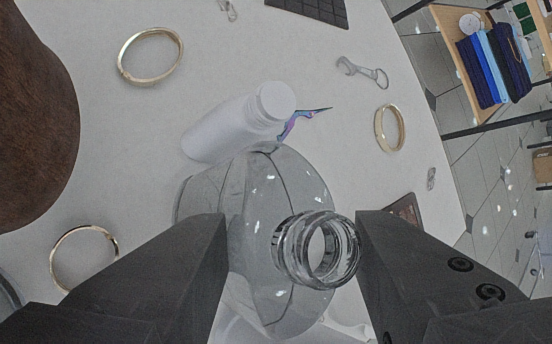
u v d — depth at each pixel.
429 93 1.606
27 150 0.098
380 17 0.436
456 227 0.471
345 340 0.170
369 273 0.096
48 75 0.106
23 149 0.094
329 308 0.269
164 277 0.076
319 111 0.340
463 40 1.241
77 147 0.165
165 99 0.259
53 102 0.114
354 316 0.312
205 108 0.277
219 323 0.250
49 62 0.110
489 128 1.244
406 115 0.429
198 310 0.078
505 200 2.073
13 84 0.074
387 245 0.091
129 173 0.236
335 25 0.375
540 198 2.745
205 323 0.083
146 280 0.074
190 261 0.084
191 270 0.080
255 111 0.157
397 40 0.449
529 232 2.267
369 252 0.097
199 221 0.112
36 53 0.092
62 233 0.200
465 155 1.745
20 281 0.176
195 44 0.278
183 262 0.084
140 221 0.236
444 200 0.457
